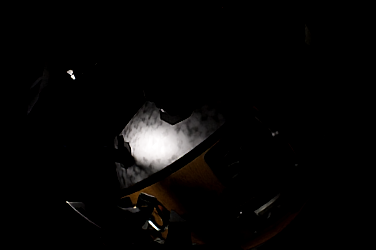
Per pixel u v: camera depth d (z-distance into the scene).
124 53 1.272
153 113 0.559
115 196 1.922
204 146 0.962
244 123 0.284
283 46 0.763
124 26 0.926
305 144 0.252
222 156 0.288
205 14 0.860
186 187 0.318
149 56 1.099
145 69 1.135
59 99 0.830
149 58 1.067
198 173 0.320
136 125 0.626
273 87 0.875
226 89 0.356
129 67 0.236
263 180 0.154
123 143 0.644
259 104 0.960
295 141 0.467
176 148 0.388
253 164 0.206
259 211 0.076
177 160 0.372
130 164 0.526
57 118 0.928
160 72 1.269
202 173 0.312
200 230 0.183
